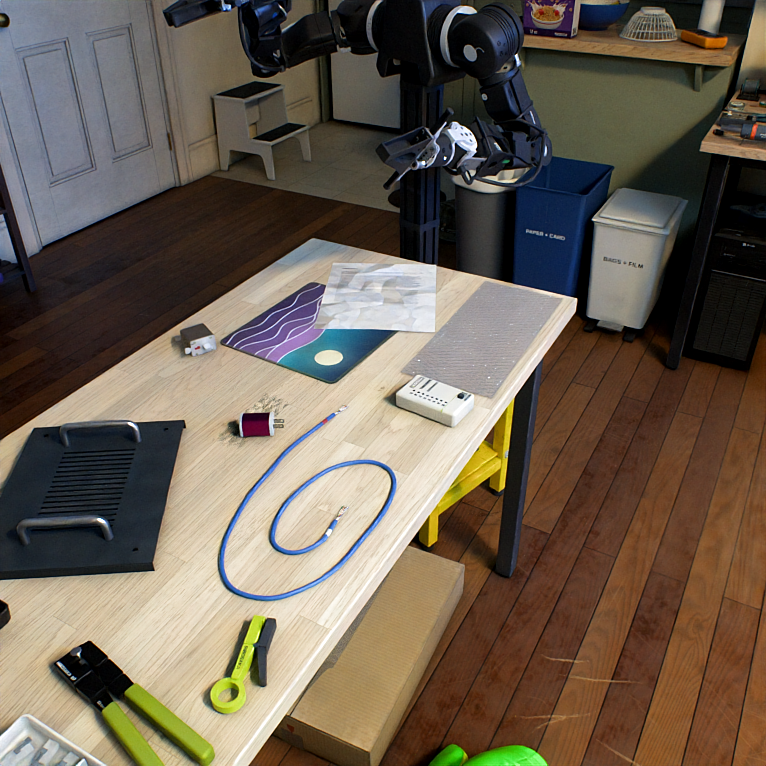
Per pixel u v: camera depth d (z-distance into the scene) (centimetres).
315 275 154.3
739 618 172.8
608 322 276.8
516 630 171.0
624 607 175.9
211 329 136.8
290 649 80.7
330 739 140.9
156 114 384.1
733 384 250.5
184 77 393.8
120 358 267.8
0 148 313.0
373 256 161.5
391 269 156.1
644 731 150.4
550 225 268.6
